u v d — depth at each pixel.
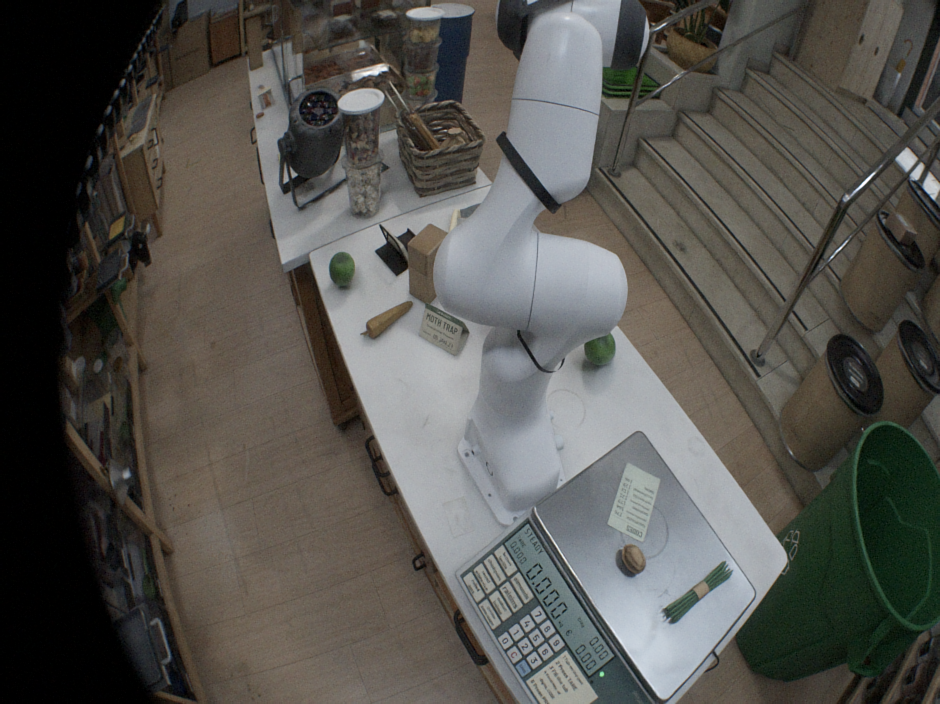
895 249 1.531
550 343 0.598
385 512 1.534
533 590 0.618
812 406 1.632
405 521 1.332
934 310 1.639
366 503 1.535
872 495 1.329
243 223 2.187
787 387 2.002
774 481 1.912
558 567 0.624
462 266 0.534
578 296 0.551
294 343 1.834
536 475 0.739
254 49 1.553
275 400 1.663
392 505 1.439
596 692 0.548
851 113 2.287
